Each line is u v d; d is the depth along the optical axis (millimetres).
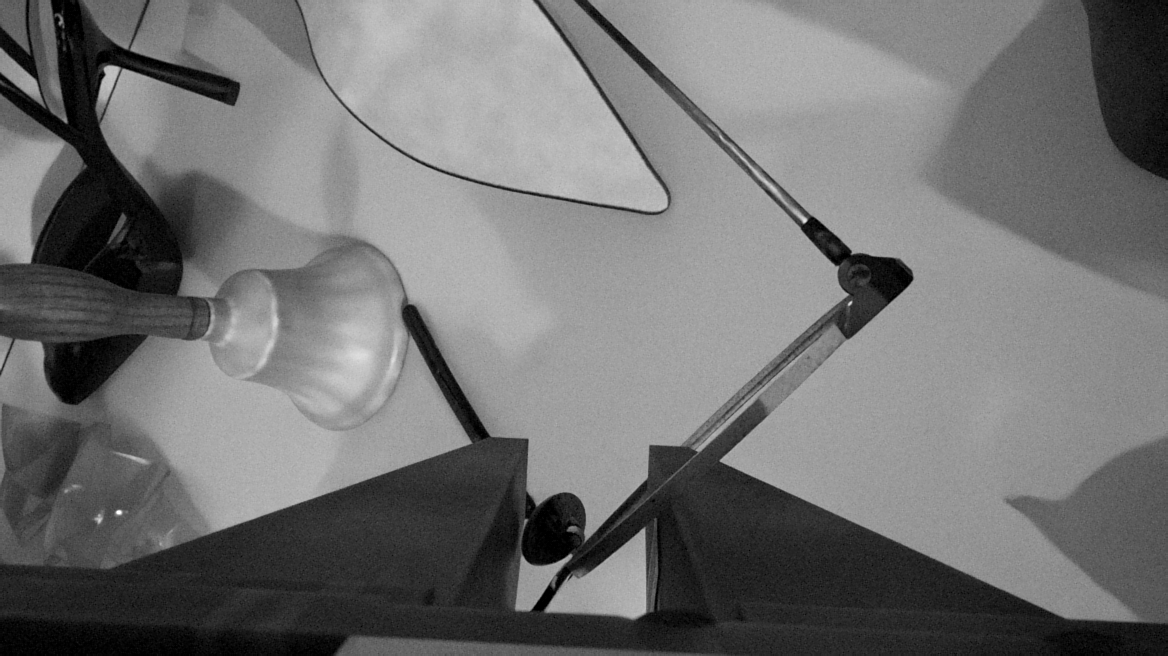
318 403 401
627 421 327
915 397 270
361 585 53
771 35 309
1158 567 231
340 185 434
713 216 315
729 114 315
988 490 256
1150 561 232
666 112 331
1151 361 236
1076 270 248
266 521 77
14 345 618
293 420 437
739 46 316
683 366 316
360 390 395
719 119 317
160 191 528
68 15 403
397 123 322
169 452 496
